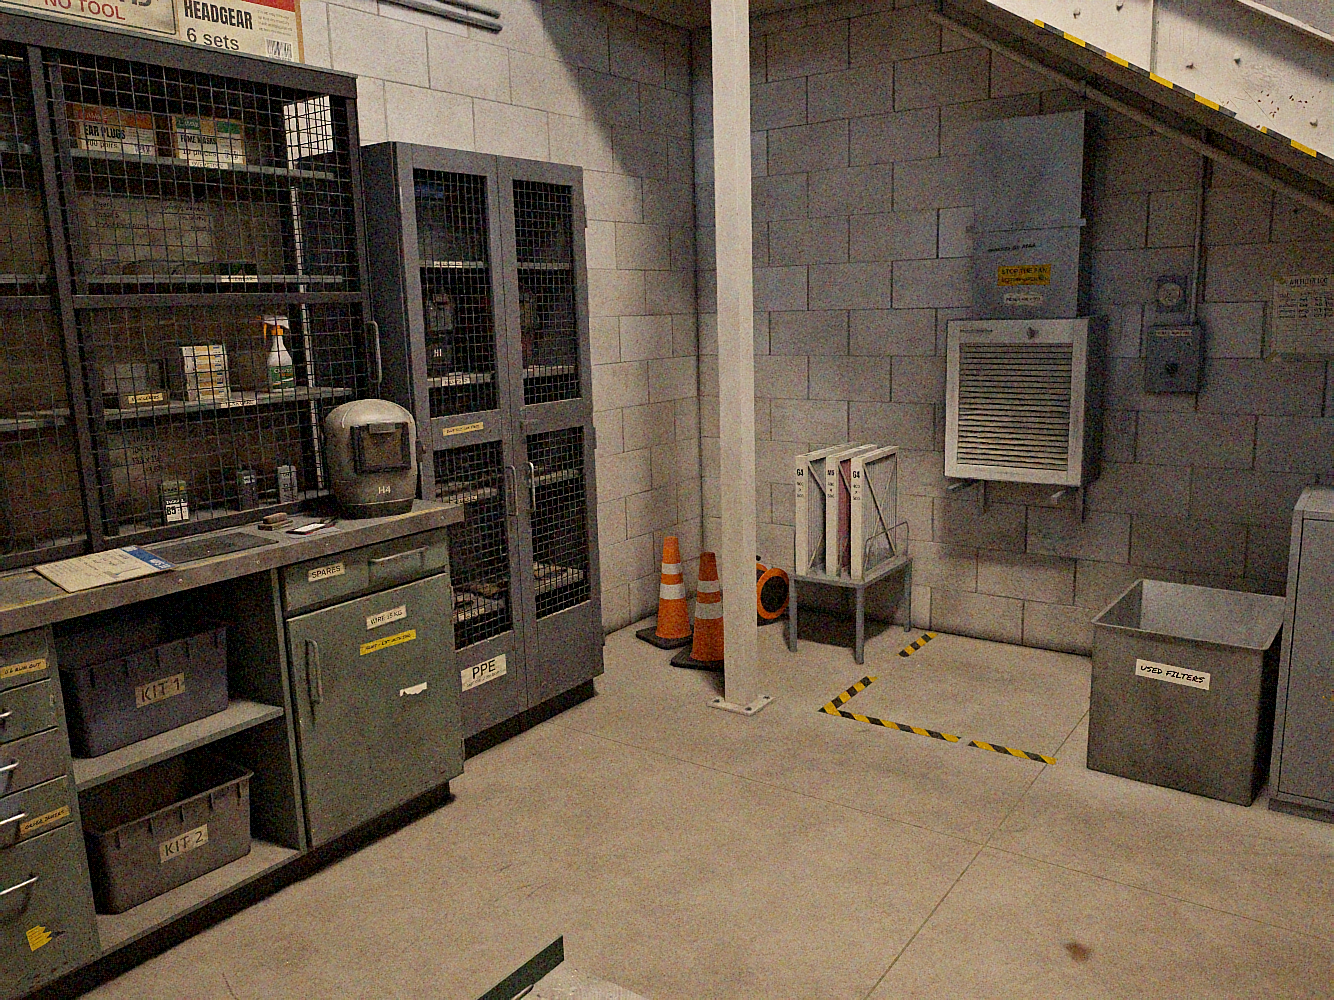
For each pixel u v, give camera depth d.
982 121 4.081
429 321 3.059
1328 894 2.493
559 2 4.061
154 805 2.685
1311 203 3.426
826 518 4.230
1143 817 2.895
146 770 2.665
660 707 3.802
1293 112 2.541
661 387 4.840
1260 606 3.342
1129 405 3.940
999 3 2.842
